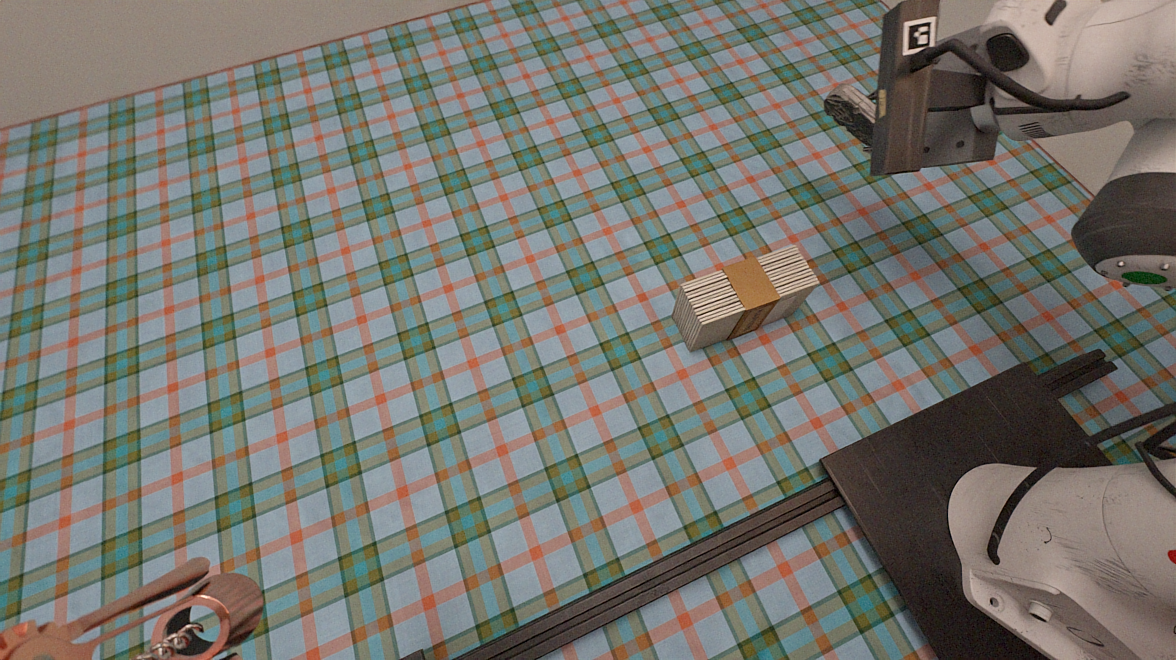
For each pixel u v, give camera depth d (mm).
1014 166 689
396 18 833
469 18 844
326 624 461
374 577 477
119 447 534
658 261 628
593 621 433
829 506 472
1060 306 594
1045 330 581
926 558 446
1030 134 367
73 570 483
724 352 574
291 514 503
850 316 592
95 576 480
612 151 710
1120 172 341
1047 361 564
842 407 544
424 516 500
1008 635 420
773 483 510
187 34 734
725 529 467
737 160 699
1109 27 304
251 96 767
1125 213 320
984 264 621
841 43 805
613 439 532
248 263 634
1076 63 316
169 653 195
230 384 564
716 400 549
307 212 669
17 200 684
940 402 508
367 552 487
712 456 523
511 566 480
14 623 464
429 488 512
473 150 714
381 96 764
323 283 620
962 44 295
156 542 493
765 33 818
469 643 453
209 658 210
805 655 446
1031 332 580
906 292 605
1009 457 483
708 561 452
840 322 588
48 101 737
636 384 558
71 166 709
